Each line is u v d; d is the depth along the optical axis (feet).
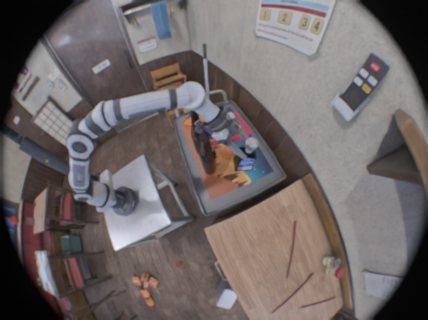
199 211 3.846
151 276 2.746
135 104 0.556
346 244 0.744
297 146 1.345
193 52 3.441
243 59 1.488
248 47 1.224
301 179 1.395
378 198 0.411
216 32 1.589
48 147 2.564
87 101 2.923
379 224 0.368
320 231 1.079
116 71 2.906
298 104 1.066
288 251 1.026
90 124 0.451
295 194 1.314
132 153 4.836
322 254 0.936
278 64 1.000
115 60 2.497
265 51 1.031
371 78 0.223
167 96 0.629
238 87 2.081
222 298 1.939
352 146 0.627
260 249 1.067
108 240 3.138
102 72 2.545
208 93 2.056
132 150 4.908
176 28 2.435
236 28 1.124
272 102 1.458
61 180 3.922
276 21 0.589
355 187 0.662
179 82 4.367
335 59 0.421
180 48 3.277
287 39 0.666
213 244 1.109
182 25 2.396
